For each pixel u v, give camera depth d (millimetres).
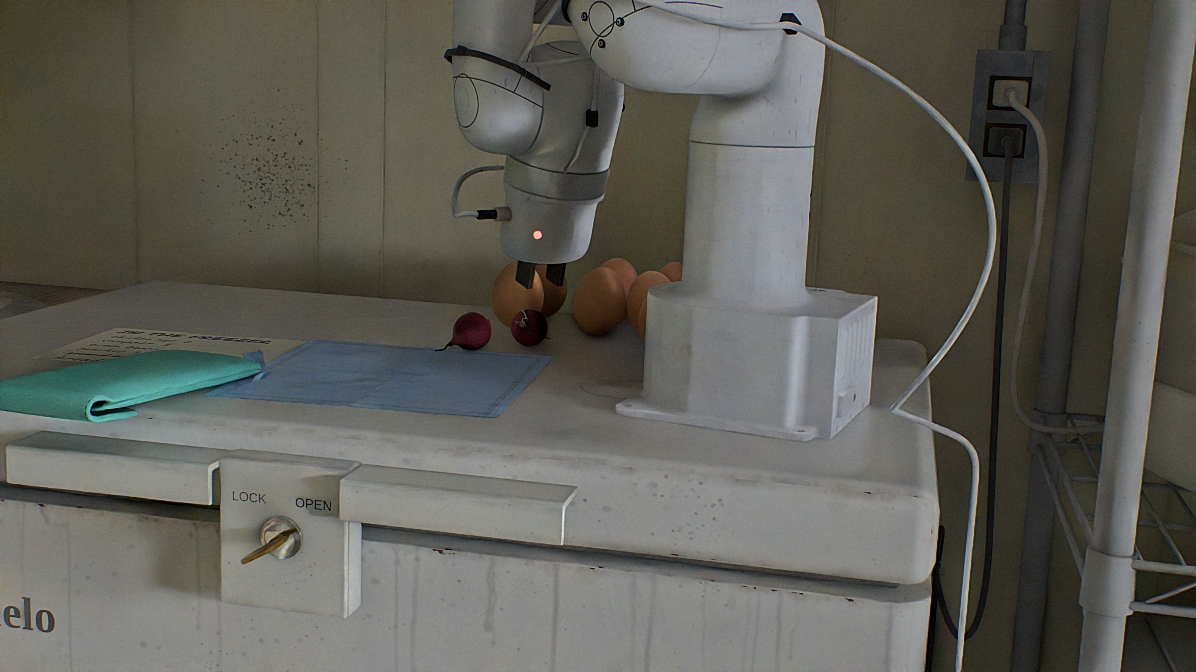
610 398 904
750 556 753
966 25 1198
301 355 991
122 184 1402
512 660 798
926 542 731
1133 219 811
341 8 1319
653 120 1272
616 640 782
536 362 1002
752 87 827
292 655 830
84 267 1428
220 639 839
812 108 840
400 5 1306
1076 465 1243
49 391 776
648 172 1282
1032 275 1093
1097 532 847
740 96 839
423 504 752
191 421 818
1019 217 1216
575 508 769
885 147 1231
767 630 761
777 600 757
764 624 761
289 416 825
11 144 1421
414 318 1159
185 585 837
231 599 801
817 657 758
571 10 786
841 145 1239
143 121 1385
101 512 841
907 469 767
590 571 778
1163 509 1234
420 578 802
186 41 1359
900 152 1229
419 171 1330
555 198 984
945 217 1230
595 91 955
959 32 1200
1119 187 1194
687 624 771
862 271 1254
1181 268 950
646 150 1278
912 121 1222
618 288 1103
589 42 780
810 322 814
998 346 1119
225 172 1375
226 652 839
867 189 1241
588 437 806
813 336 814
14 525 856
